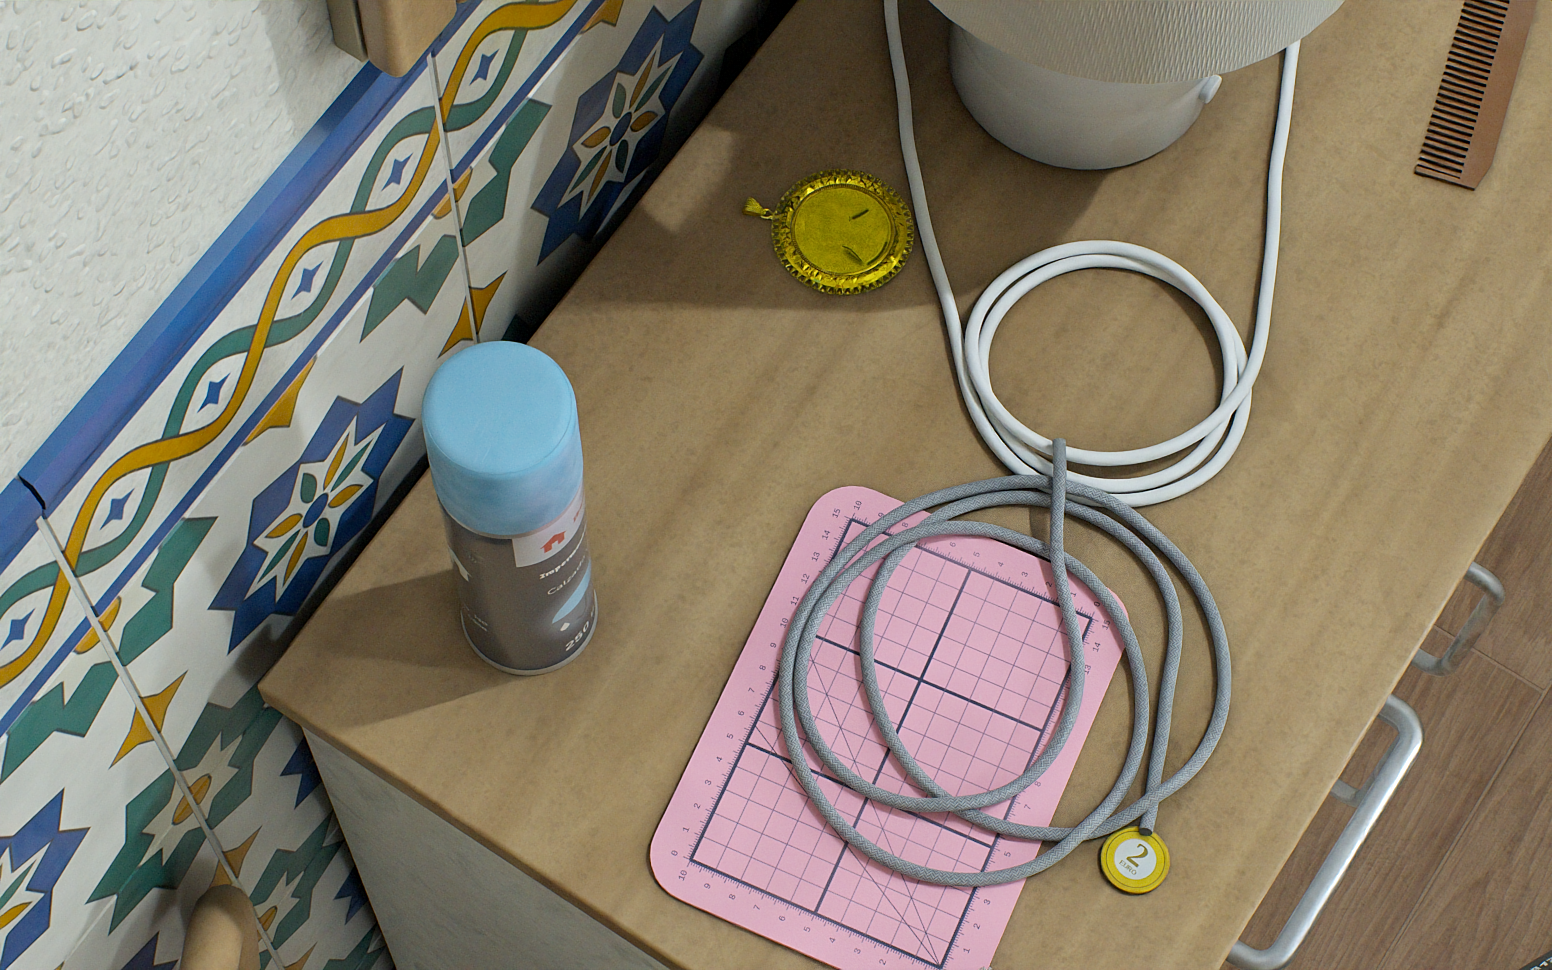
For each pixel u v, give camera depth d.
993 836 1.111
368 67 0.941
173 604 1.048
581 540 1.051
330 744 1.135
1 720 0.971
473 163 1.071
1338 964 2.072
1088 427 1.180
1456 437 1.183
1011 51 1.073
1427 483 1.175
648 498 1.162
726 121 1.228
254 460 1.041
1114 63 1.062
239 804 1.238
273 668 1.130
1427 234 1.218
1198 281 1.196
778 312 1.195
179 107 0.844
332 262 1.004
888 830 1.110
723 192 1.215
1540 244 1.218
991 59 1.173
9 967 1.104
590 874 1.103
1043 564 1.154
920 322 1.195
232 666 1.137
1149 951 1.098
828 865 1.104
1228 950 1.100
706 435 1.173
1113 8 1.037
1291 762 1.128
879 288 1.201
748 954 1.093
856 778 1.112
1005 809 1.115
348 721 1.123
